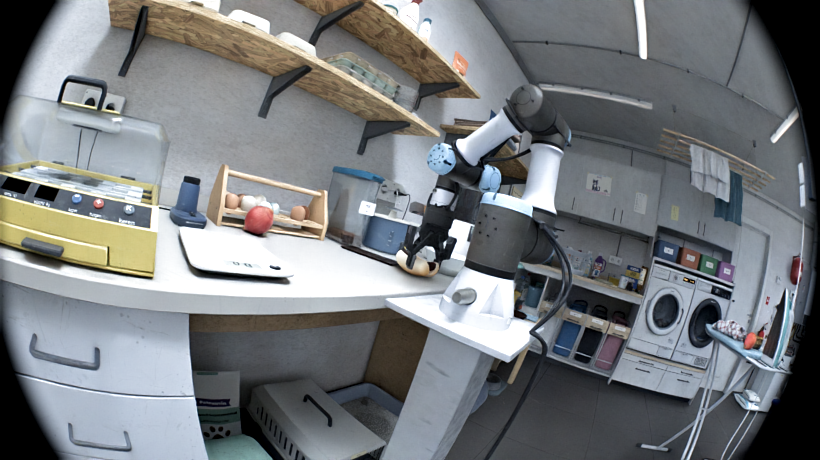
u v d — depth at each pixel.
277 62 0.707
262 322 0.428
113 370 0.189
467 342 0.395
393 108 0.956
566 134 0.558
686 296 1.742
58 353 0.105
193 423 0.292
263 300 0.360
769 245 1.090
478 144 0.575
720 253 1.801
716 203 1.347
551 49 1.883
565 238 3.220
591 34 1.444
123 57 0.393
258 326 0.423
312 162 1.049
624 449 1.015
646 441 1.021
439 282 0.791
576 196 2.877
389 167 1.352
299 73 0.764
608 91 2.040
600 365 2.264
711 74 0.850
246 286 0.364
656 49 1.129
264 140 0.882
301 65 0.716
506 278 0.466
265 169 0.914
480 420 1.484
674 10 0.662
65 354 0.117
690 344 1.581
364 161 1.234
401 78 1.265
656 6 0.757
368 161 1.251
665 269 1.983
